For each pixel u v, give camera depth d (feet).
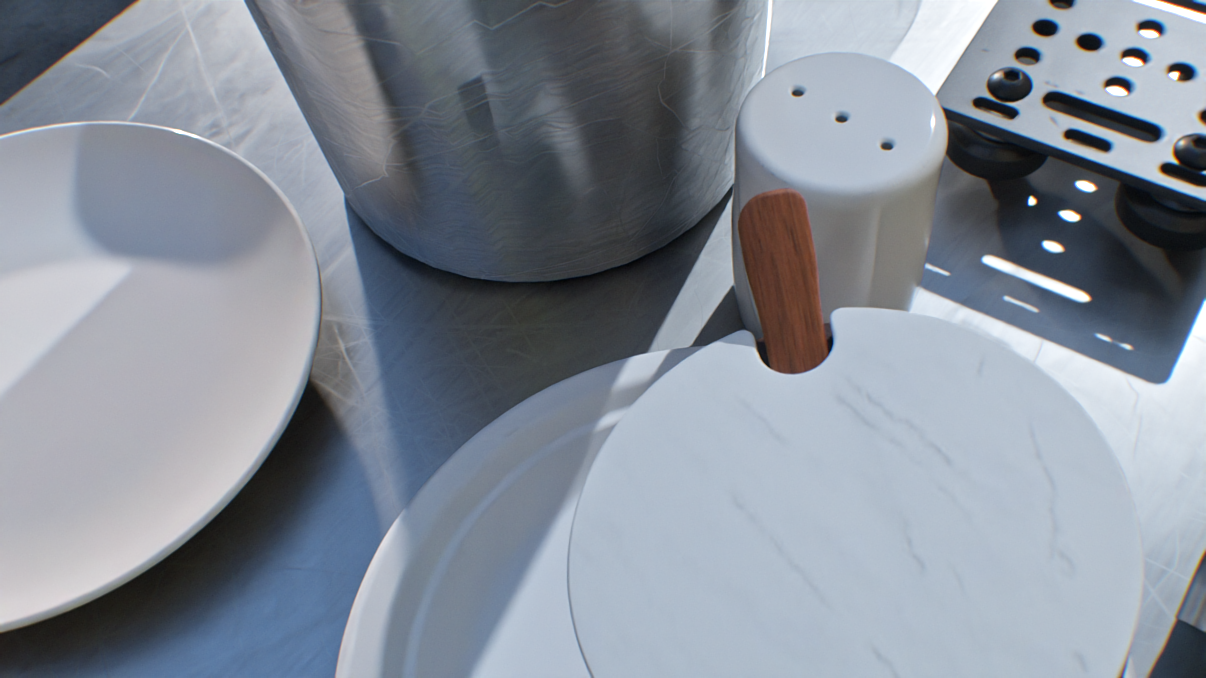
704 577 0.746
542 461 1.038
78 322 1.171
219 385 1.117
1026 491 0.725
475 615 0.997
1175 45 1.146
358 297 1.193
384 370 1.143
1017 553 0.707
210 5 1.447
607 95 0.967
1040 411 0.750
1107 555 0.694
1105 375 1.081
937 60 1.306
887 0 1.362
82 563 1.015
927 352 0.790
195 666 0.999
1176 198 1.059
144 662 1.004
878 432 0.769
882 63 0.987
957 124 1.168
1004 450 0.742
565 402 1.049
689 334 1.139
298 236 1.158
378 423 1.112
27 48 5.680
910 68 1.302
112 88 1.382
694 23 0.956
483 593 1.006
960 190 1.207
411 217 1.083
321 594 1.025
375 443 1.101
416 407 1.118
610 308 1.162
